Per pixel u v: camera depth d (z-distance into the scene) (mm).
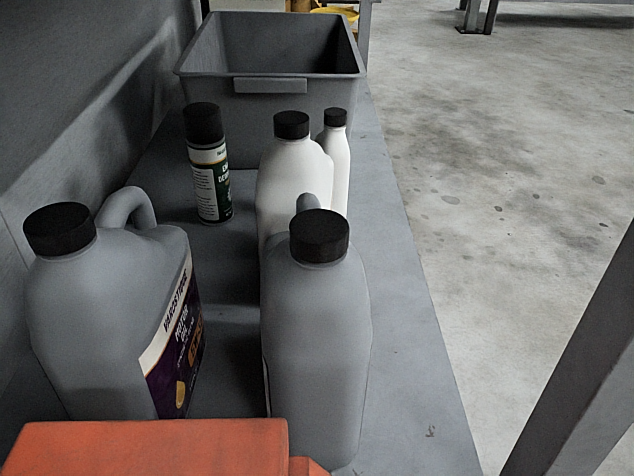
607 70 2325
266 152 587
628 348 292
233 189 974
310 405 434
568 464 382
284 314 378
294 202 590
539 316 988
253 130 973
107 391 425
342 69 1197
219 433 208
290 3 2272
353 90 927
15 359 677
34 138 724
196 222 879
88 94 904
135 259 416
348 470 520
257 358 637
